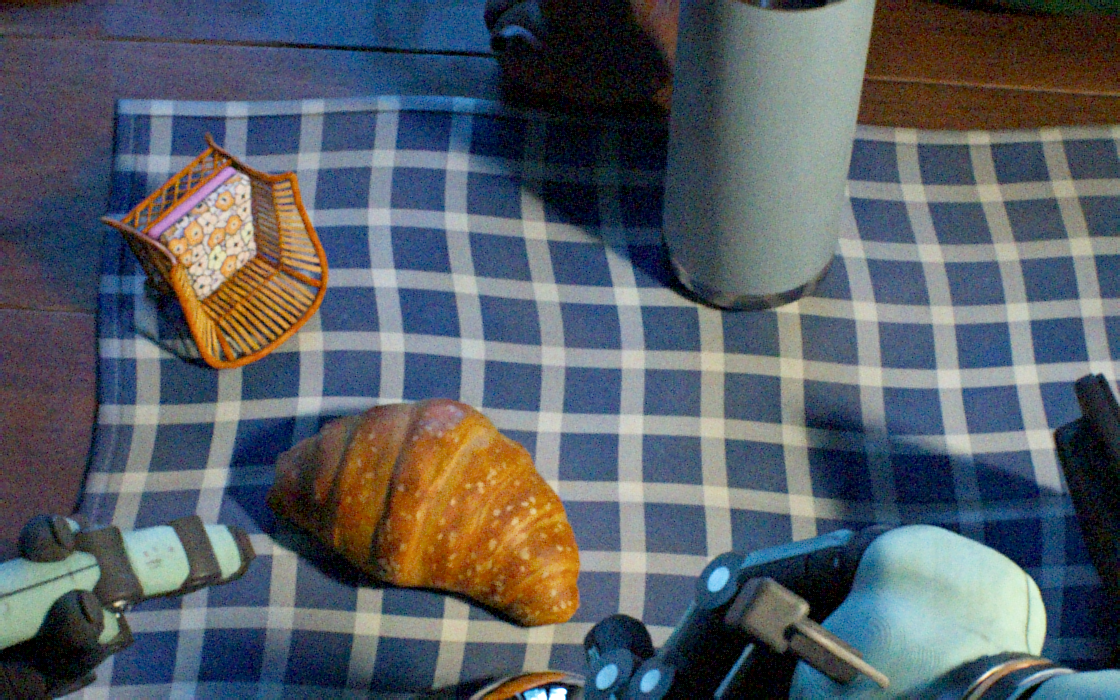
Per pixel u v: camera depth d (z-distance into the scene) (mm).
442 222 1210
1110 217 1218
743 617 773
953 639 794
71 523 961
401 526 1061
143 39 1280
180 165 1228
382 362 1163
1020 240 1209
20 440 1136
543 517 1078
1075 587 1098
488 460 1077
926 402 1154
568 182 1226
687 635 884
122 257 1195
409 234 1206
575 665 1073
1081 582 1100
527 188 1223
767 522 1116
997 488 1128
